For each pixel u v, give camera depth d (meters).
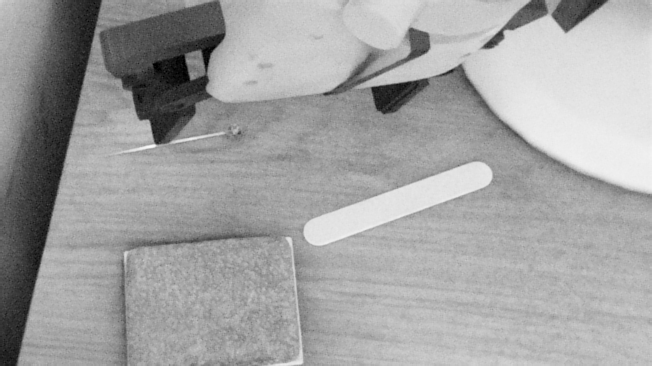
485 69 0.687
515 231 0.658
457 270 0.649
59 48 0.777
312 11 0.483
